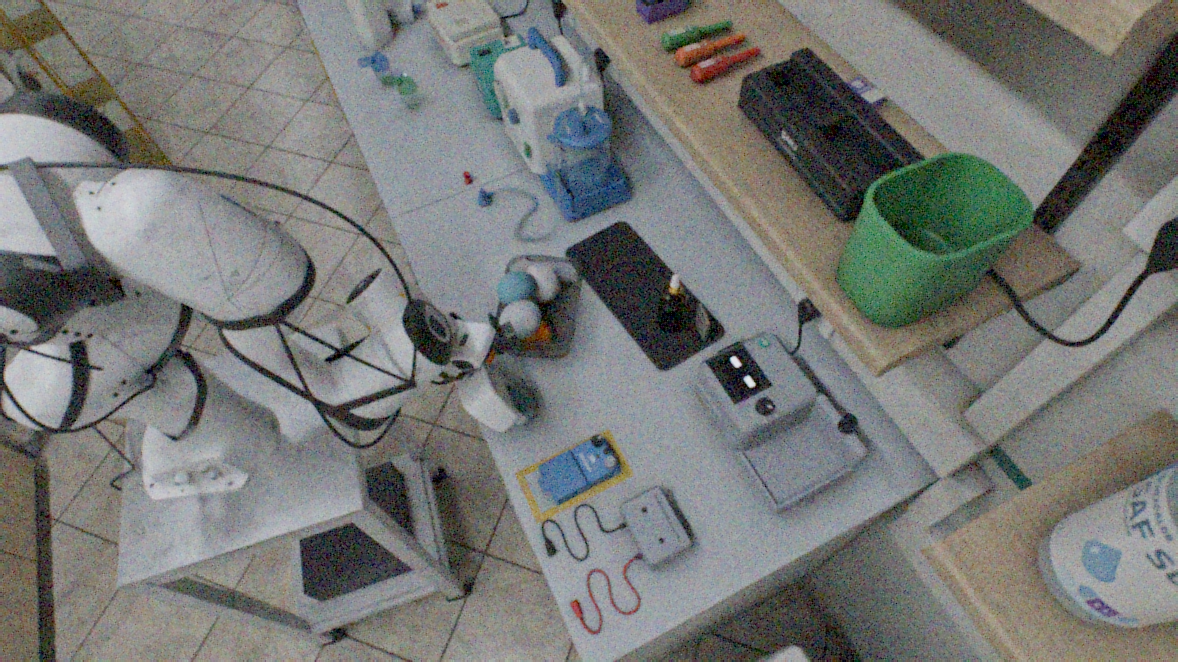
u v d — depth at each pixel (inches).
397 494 63.70
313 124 111.38
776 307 46.06
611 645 34.87
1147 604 17.86
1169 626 20.41
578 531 38.15
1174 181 18.89
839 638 65.86
